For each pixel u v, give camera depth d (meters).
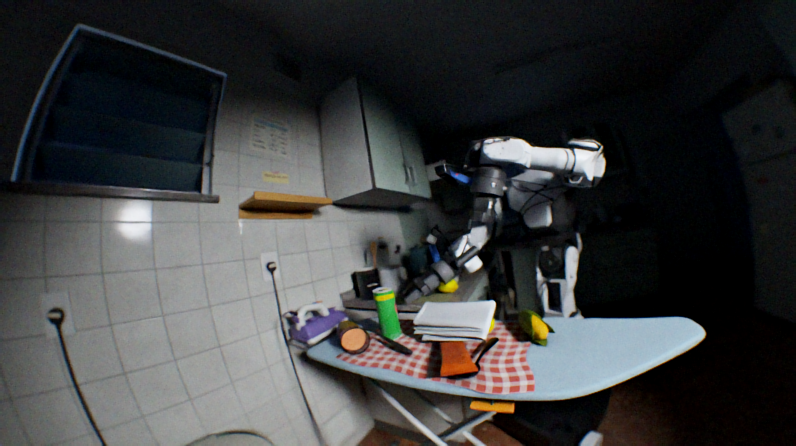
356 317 0.995
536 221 0.823
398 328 0.653
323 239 1.051
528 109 2.298
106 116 0.346
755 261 0.512
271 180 0.862
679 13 0.607
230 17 0.705
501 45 1.287
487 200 0.521
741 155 0.577
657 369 0.672
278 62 0.967
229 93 0.723
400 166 1.211
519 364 0.379
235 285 0.642
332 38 1.102
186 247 0.531
